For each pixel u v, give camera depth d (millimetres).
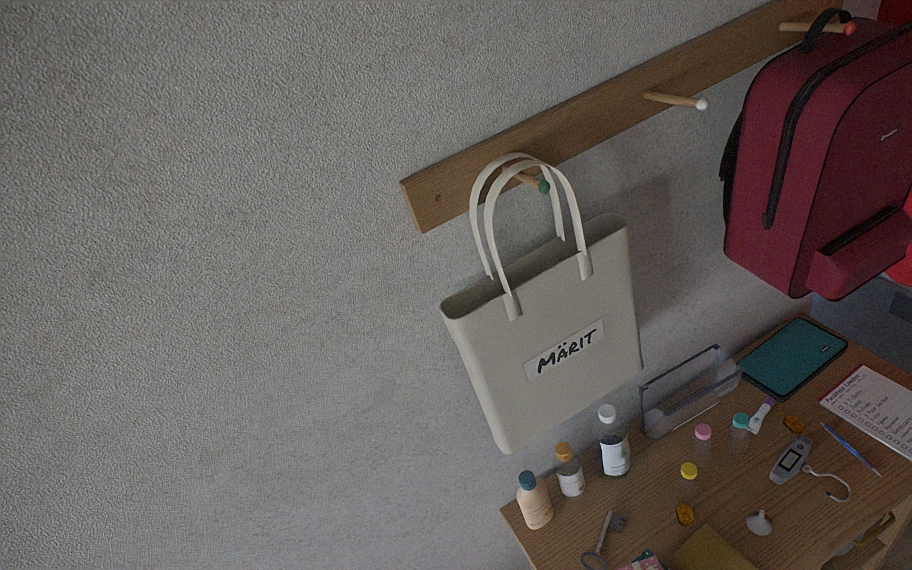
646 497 1130
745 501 1076
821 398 1188
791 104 760
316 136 629
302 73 588
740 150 877
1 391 611
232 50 548
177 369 696
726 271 1169
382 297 787
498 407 883
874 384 1183
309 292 727
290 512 925
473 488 1143
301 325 748
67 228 560
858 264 877
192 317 670
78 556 771
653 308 1113
